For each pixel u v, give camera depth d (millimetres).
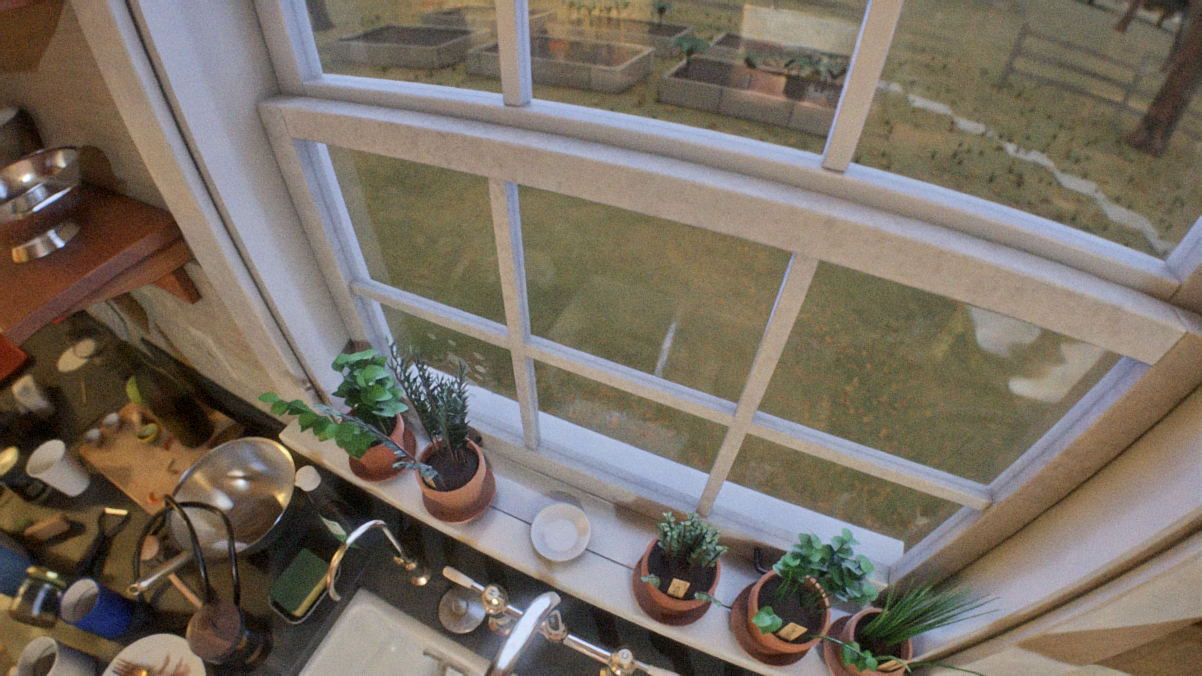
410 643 895
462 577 655
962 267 284
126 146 478
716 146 339
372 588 765
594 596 602
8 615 631
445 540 835
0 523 750
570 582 614
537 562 631
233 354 746
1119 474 305
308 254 586
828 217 304
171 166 420
